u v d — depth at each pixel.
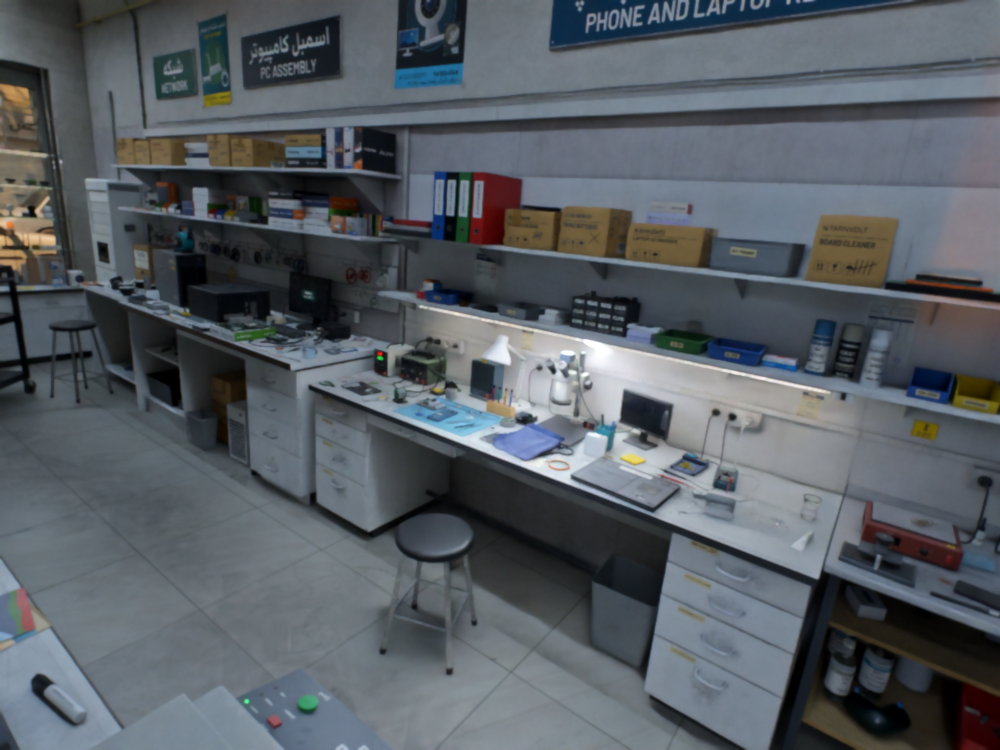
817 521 1.874
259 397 3.186
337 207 3.289
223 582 2.499
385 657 2.152
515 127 2.680
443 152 2.972
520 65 2.610
